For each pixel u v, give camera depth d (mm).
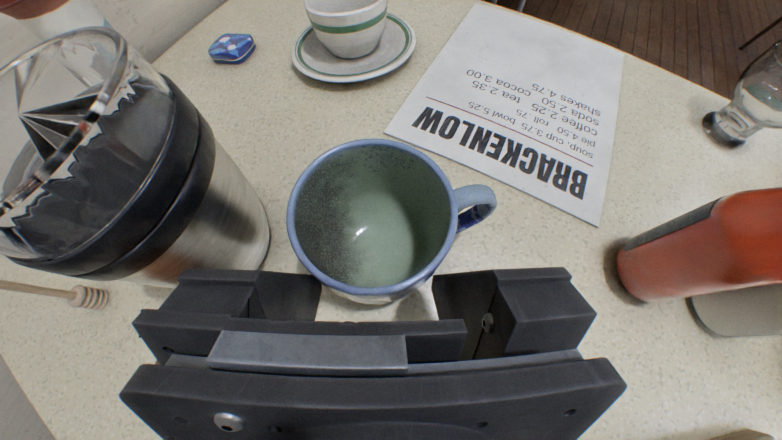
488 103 266
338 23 234
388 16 306
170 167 96
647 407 167
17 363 195
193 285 72
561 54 293
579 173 234
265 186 246
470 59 291
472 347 93
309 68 277
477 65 287
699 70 1534
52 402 183
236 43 306
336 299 209
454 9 334
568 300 70
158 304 212
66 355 198
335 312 205
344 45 259
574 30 1684
